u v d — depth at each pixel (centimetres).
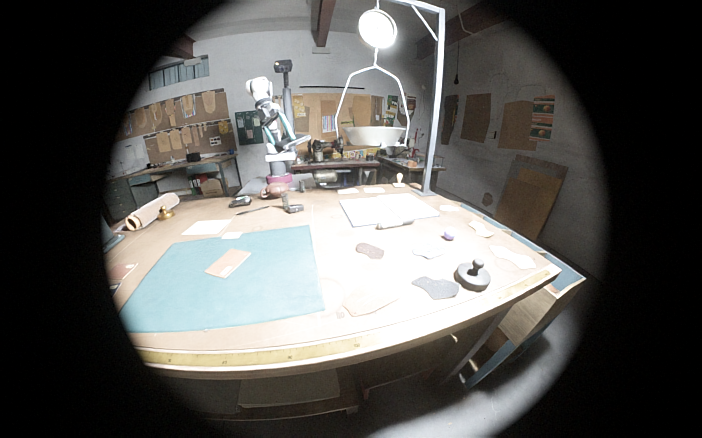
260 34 224.5
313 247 47.2
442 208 72.1
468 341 58.1
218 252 43.6
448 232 49.5
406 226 58.2
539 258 41.1
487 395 68.2
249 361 21.2
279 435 55.9
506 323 56.4
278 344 24.2
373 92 314.6
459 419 60.7
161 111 226.1
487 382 74.3
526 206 210.5
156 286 30.4
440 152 391.0
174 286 31.4
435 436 55.7
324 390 59.3
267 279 36.2
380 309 30.6
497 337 74.4
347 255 44.5
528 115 189.4
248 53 234.6
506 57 191.5
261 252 44.6
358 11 192.6
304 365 22.1
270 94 76.6
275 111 54.6
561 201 168.1
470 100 280.9
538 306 44.6
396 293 33.2
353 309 30.4
